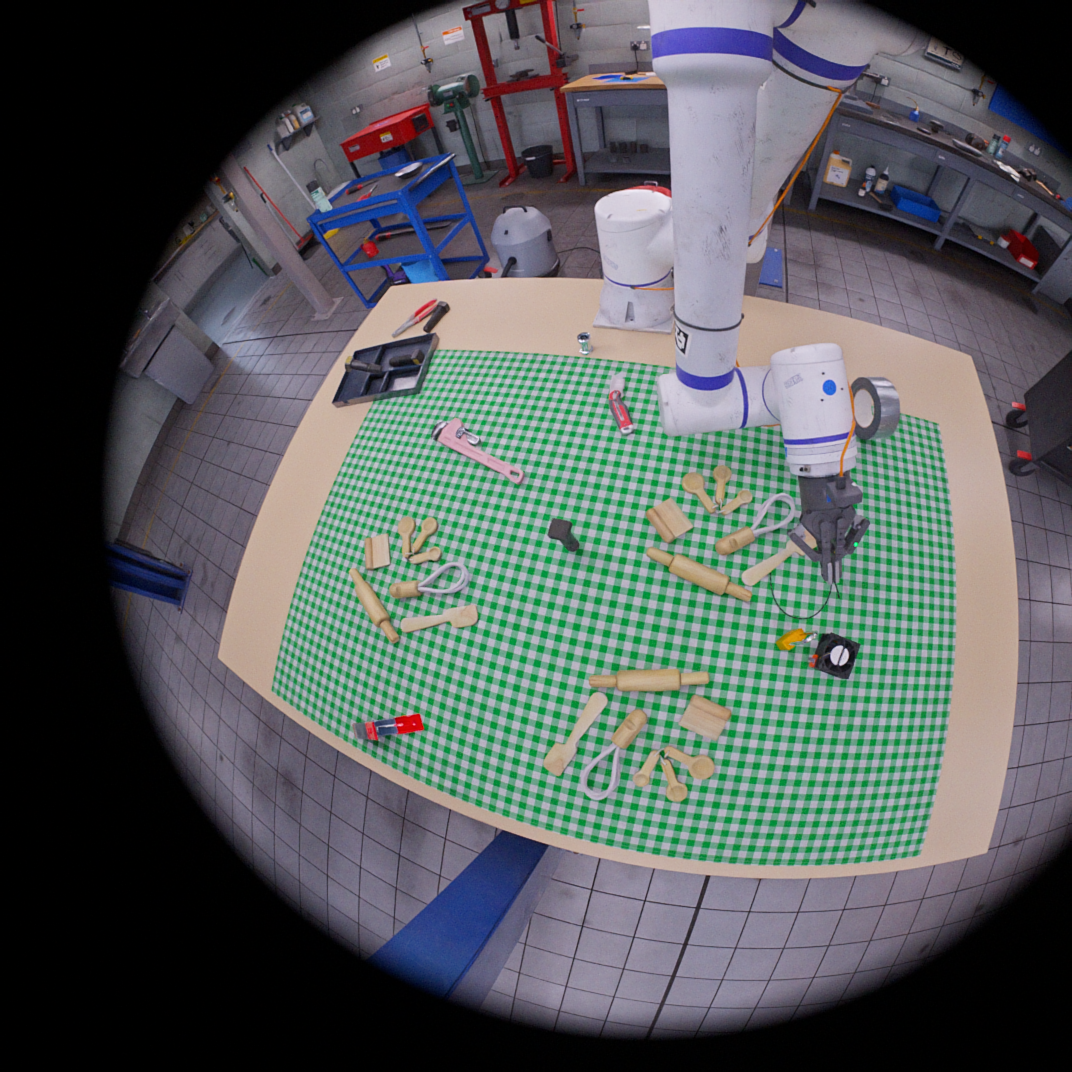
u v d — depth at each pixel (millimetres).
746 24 155
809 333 879
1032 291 2153
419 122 2133
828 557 525
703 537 688
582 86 1735
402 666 604
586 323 903
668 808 512
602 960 795
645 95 1792
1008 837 838
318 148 2306
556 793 523
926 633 600
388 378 853
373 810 1016
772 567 656
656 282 779
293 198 2380
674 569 637
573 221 2330
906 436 760
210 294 2927
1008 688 538
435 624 629
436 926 314
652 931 858
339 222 1301
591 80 1833
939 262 2196
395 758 534
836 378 435
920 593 629
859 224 2343
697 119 243
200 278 2771
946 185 2128
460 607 642
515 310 938
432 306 976
